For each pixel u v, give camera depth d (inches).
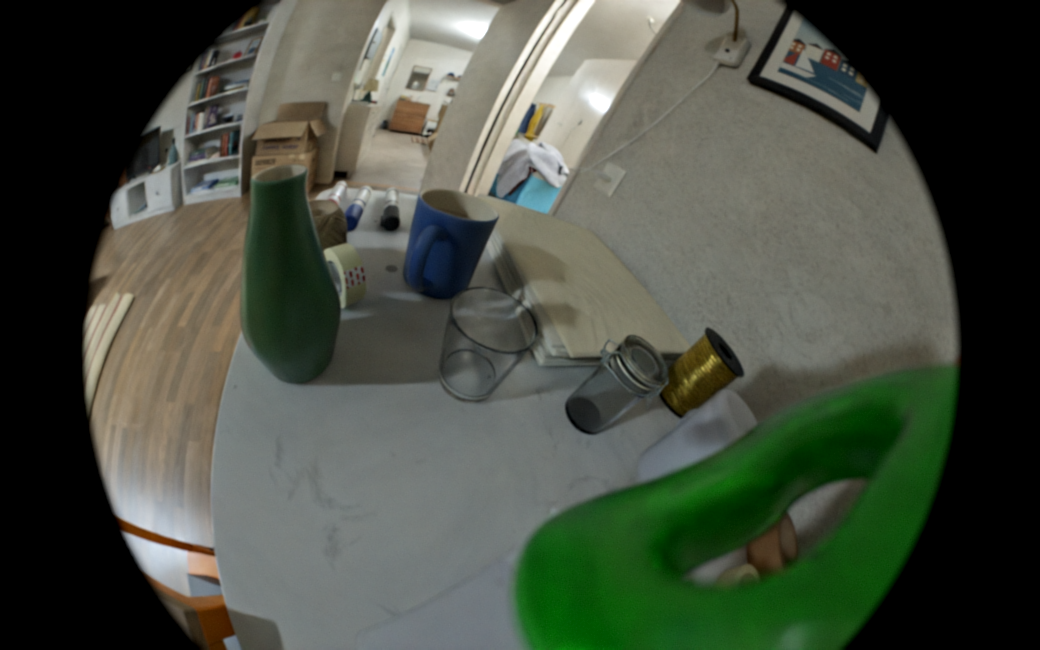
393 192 14.09
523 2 27.80
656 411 12.11
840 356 7.86
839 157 4.85
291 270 3.95
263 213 2.93
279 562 3.03
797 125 6.63
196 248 28.97
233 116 24.86
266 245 3.29
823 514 6.98
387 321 8.93
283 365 4.88
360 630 2.93
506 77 39.20
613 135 21.96
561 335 10.14
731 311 14.62
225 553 2.19
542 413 9.26
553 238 17.12
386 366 7.83
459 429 7.60
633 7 26.93
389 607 3.67
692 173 15.63
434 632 3.62
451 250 9.01
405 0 38.24
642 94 17.51
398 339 8.67
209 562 7.08
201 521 11.00
